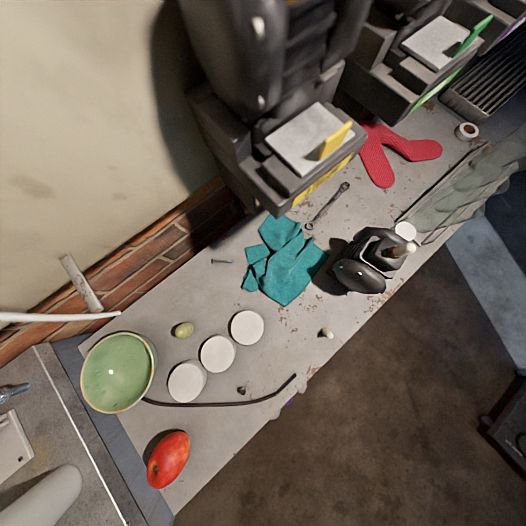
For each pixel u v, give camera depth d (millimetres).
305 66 128
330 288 389
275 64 102
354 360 1132
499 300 1217
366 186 446
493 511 965
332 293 386
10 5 89
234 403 335
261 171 179
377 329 1174
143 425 331
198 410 337
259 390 344
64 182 159
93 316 189
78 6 101
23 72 105
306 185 177
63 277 239
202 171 259
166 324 372
